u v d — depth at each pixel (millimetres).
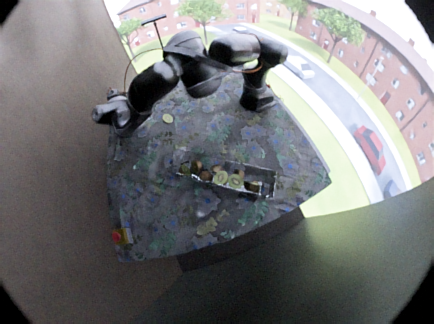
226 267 892
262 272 571
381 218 251
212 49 305
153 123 759
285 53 391
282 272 468
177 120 746
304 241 670
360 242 266
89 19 628
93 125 747
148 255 457
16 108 144
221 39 280
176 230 501
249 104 701
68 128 493
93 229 460
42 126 307
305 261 445
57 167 373
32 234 139
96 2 664
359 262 186
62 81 441
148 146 691
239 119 707
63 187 379
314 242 569
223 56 305
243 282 543
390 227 165
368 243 220
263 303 300
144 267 658
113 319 202
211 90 366
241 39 295
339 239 411
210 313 332
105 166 774
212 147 649
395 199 231
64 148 443
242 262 872
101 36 953
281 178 551
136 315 318
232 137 662
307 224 942
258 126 677
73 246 298
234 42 283
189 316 329
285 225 1197
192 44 291
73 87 552
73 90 553
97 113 439
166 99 841
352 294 101
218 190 560
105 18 1021
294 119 682
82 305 145
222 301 412
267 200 519
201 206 537
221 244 1196
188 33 276
